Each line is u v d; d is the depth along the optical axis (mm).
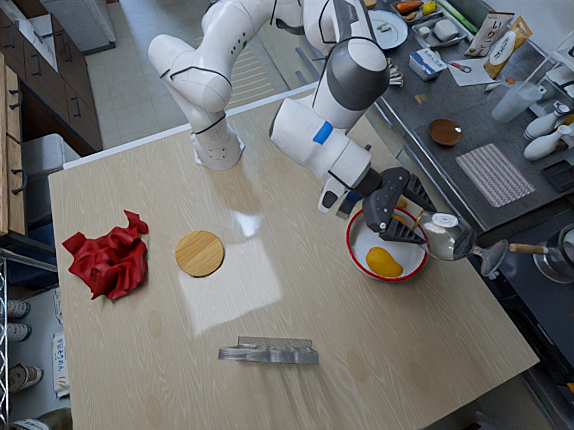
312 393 696
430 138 1018
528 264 908
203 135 819
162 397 695
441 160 979
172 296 795
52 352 1020
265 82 2315
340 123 467
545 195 920
